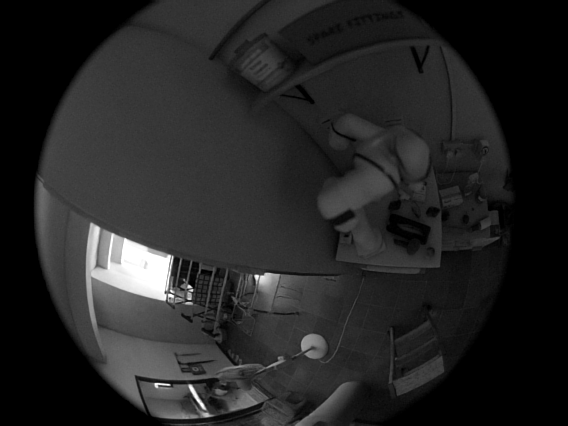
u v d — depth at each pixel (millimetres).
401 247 559
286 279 2138
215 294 1099
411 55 157
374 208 733
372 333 1032
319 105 574
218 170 428
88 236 721
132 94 209
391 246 600
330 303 1548
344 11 79
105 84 117
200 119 379
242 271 486
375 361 800
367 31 108
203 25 212
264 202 544
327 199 315
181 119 338
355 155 298
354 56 181
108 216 208
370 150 269
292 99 579
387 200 688
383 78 322
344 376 897
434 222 455
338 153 858
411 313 841
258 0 129
